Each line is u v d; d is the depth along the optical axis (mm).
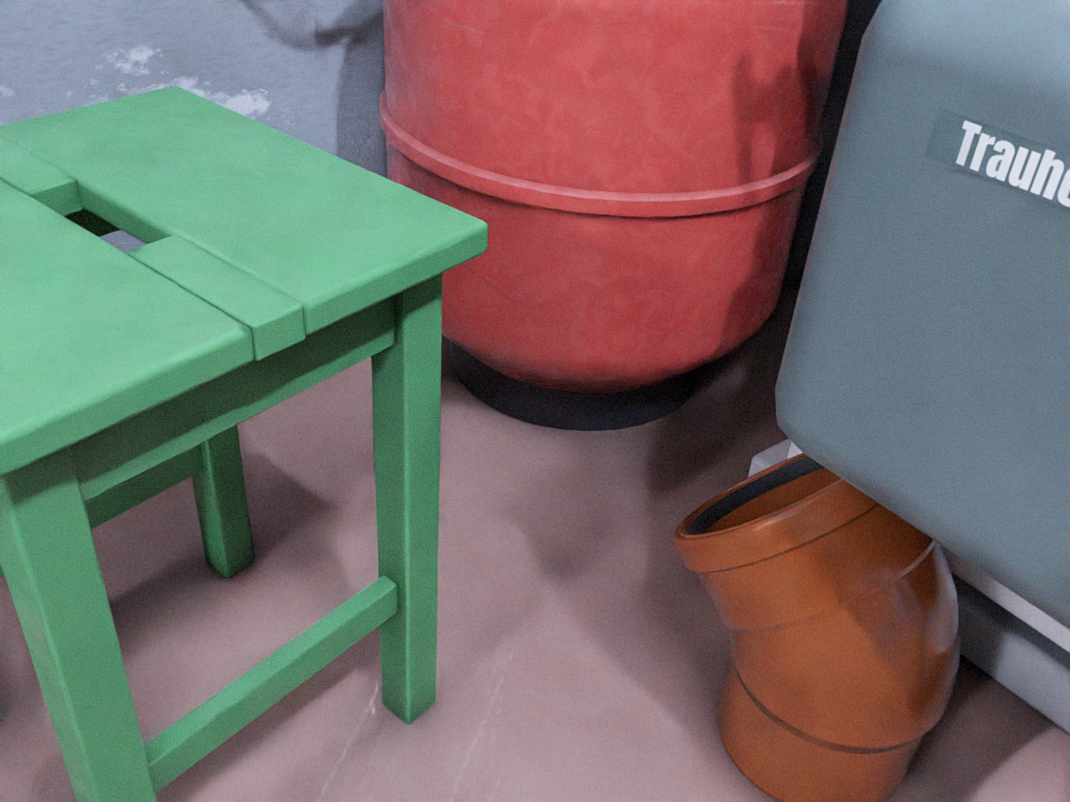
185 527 1027
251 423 1172
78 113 710
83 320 496
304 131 1235
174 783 796
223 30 1116
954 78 455
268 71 1170
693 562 763
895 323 519
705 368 1332
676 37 870
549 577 1003
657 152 929
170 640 909
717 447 1194
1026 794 840
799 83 960
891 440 545
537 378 1128
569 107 907
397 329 632
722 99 915
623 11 856
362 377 1263
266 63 1164
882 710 728
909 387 525
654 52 875
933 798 830
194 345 485
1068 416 463
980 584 884
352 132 1277
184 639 911
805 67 954
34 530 477
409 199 634
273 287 537
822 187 1433
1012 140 442
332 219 604
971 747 873
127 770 599
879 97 487
